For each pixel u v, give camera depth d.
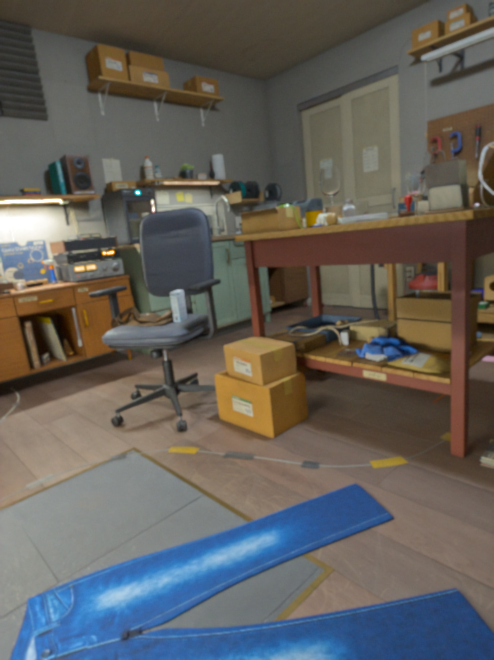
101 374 3.003
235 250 3.733
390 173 3.768
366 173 3.934
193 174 4.013
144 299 3.248
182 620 0.980
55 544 1.285
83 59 3.236
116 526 1.337
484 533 1.142
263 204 4.675
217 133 4.158
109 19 2.976
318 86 4.061
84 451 1.866
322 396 2.185
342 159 4.122
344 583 1.032
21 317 3.089
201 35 3.355
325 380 2.408
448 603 0.943
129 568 1.146
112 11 2.880
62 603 1.059
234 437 1.844
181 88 3.838
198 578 1.090
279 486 1.454
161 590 1.065
